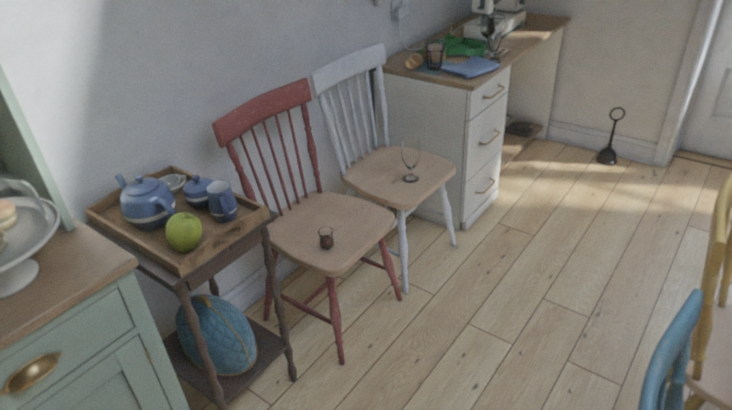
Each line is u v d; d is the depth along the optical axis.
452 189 2.440
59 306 1.007
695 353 1.231
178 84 1.628
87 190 1.496
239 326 1.644
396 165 2.235
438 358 1.924
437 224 2.606
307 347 2.001
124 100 1.503
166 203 1.343
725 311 1.449
